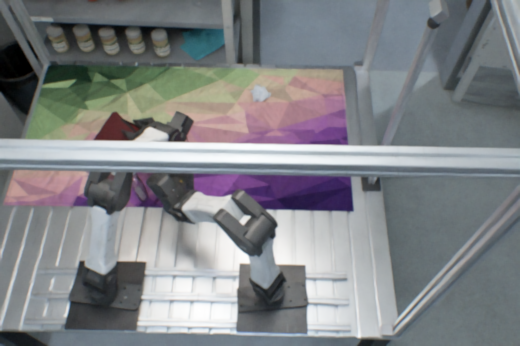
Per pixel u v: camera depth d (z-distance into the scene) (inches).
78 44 88.80
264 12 123.49
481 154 24.78
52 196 63.78
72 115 70.37
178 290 57.53
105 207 48.07
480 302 86.59
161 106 71.21
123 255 59.73
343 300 56.27
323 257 59.56
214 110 70.85
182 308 56.48
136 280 57.09
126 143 25.10
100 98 71.94
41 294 56.58
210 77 74.01
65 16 77.79
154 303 56.78
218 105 71.31
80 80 73.66
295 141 68.10
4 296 57.26
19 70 105.40
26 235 61.60
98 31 92.62
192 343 74.07
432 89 110.81
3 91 110.59
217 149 24.93
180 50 90.23
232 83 73.41
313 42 118.27
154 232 61.24
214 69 74.81
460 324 84.68
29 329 55.42
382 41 118.34
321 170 25.13
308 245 60.34
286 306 55.14
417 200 96.66
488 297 87.03
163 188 50.33
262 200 63.43
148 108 71.02
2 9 76.85
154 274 57.89
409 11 123.48
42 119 70.01
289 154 25.07
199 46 90.54
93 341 74.27
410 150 24.87
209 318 55.90
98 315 55.09
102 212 47.52
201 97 72.06
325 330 54.98
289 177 65.17
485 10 91.88
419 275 89.01
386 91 110.57
